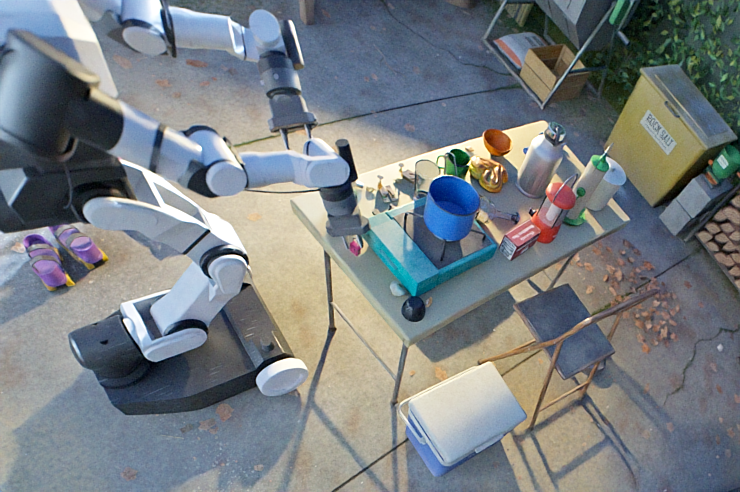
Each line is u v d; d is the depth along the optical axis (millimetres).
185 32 823
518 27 2994
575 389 2126
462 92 2565
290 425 1697
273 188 1902
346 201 1034
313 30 2223
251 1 2103
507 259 1452
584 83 2937
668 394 2588
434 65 2531
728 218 2733
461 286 1350
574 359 1789
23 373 1348
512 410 1756
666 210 2948
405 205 1255
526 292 2349
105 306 1505
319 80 2155
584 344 1832
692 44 2685
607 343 1886
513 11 2955
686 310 2863
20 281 1401
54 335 1413
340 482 1727
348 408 1811
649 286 2768
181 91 1823
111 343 1215
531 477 2083
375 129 2222
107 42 1728
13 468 1279
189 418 1546
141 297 1423
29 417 1329
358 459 1778
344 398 1814
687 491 2459
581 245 1619
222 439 1579
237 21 2037
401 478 1833
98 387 1439
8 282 1384
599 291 2575
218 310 1376
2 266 1385
